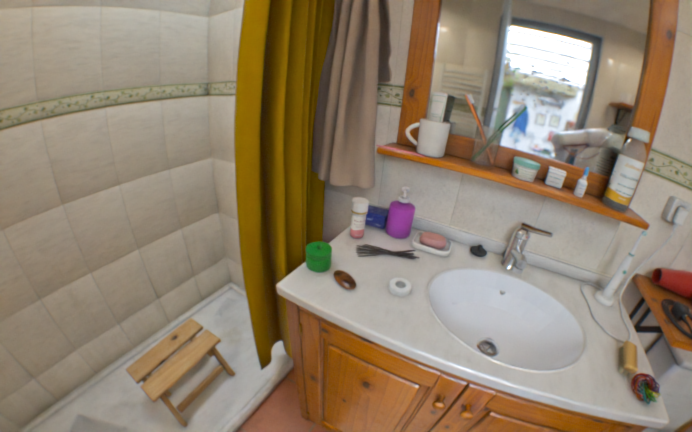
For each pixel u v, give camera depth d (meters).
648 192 0.468
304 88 0.693
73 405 0.652
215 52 0.990
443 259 0.700
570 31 0.435
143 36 0.724
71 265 0.710
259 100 0.583
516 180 0.551
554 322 0.547
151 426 0.730
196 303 1.391
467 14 0.537
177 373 0.780
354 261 0.660
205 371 1.043
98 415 0.672
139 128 0.863
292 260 0.918
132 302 1.001
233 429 0.817
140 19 0.681
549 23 0.452
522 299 0.629
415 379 0.484
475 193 0.725
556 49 0.471
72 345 0.718
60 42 0.465
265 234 0.892
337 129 0.726
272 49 0.573
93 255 0.797
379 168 0.843
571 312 0.513
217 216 1.400
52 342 0.631
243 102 0.578
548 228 0.651
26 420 0.455
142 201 0.968
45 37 0.412
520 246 0.642
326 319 0.537
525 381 0.362
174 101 0.965
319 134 0.821
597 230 0.577
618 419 0.271
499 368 0.391
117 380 0.853
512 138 0.610
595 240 0.588
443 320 0.627
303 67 0.636
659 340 0.512
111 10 0.568
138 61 0.752
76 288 0.736
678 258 0.454
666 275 0.438
